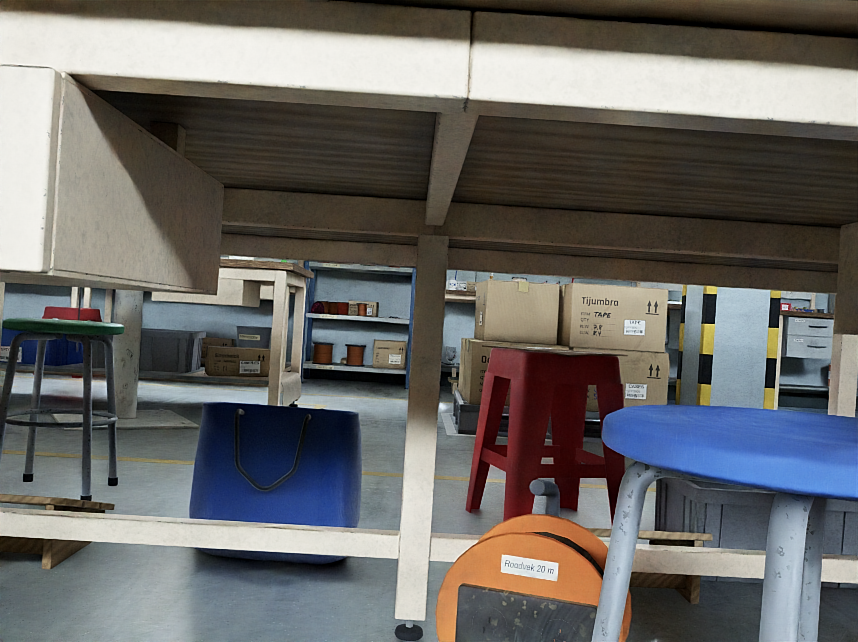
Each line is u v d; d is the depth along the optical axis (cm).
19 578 150.0
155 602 142.4
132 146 61.7
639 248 133.2
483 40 50.4
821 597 168.1
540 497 250.7
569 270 215.1
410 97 50.9
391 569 169.6
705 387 403.7
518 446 200.2
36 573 153.3
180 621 134.5
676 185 106.6
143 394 464.7
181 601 143.7
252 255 213.4
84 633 127.1
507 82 50.4
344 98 52.0
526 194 121.5
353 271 643.4
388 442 342.6
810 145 80.5
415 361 131.9
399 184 119.5
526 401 200.6
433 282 131.9
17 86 47.8
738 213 127.0
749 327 404.7
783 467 48.0
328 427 169.4
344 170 110.8
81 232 53.3
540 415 201.4
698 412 68.6
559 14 51.0
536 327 397.9
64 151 50.0
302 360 606.7
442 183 91.4
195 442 312.3
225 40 50.1
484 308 402.1
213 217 87.4
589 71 50.5
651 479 65.8
